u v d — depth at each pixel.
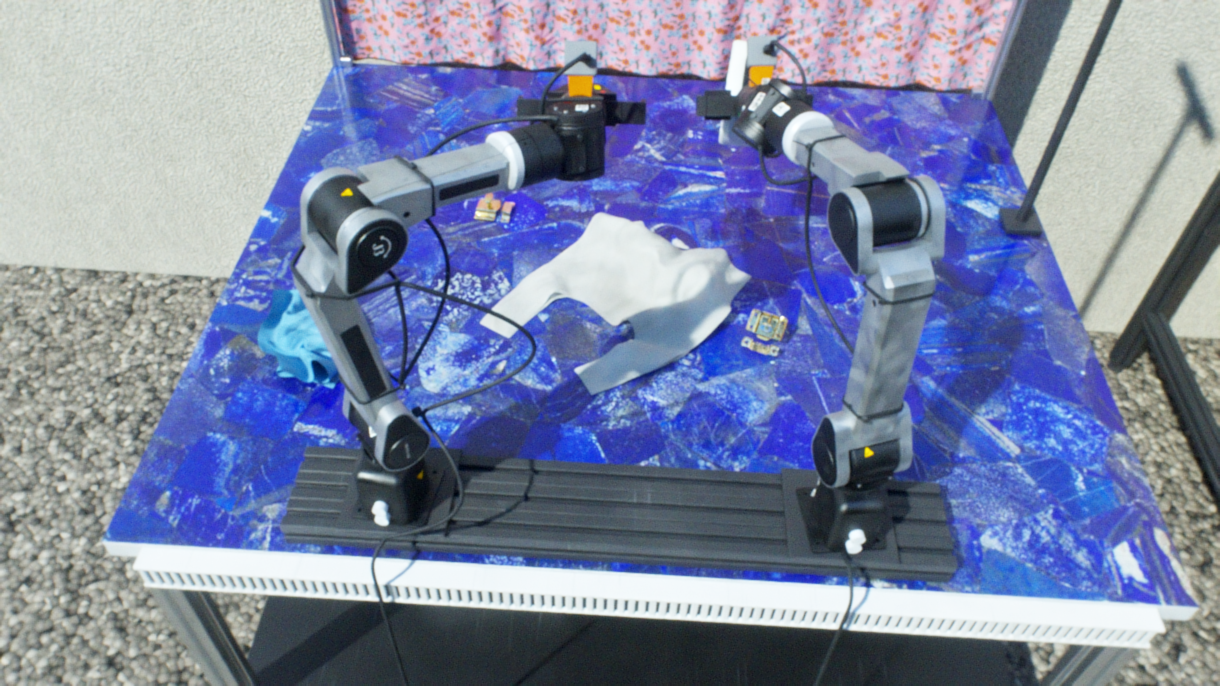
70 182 2.381
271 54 2.084
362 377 0.957
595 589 1.122
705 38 1.851
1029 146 2.136
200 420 1.277
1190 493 2.179
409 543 1.137
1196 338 2.528
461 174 0.885
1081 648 1.291
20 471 2.135
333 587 1.138
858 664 1.624
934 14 1.805
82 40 2.088
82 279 2.570
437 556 1.144
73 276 2.577
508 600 1.137
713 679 1.599
